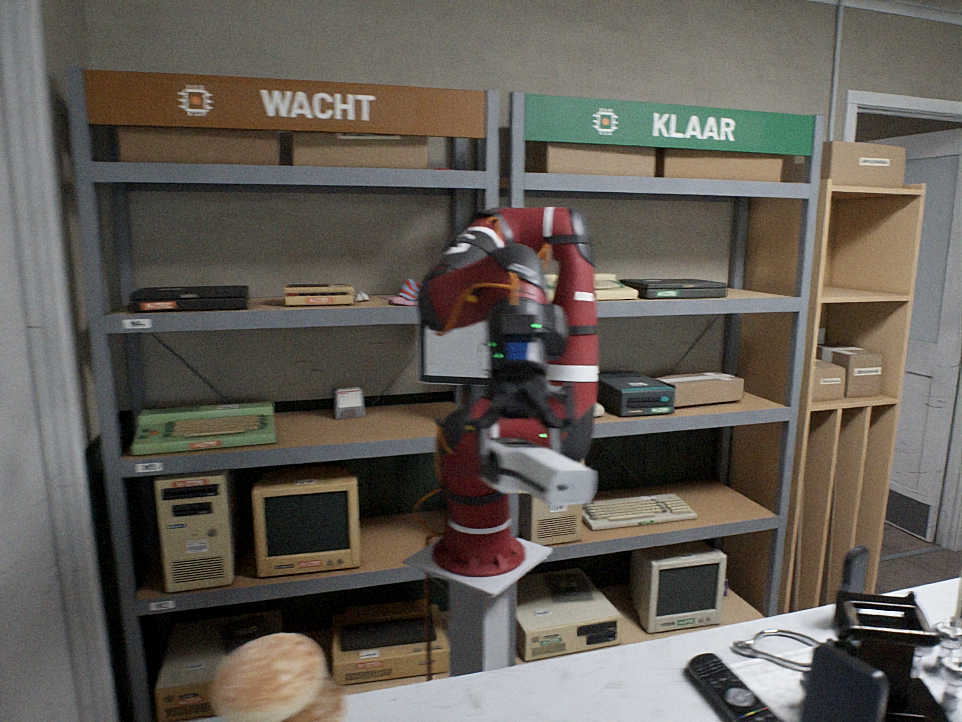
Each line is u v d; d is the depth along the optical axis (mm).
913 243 2306
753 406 2287
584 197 2330
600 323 2455
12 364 1405
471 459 1325
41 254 1482
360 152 1785
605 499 2496
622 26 2274
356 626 2191
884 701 673
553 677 928
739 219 2484
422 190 2170
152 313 1681
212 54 1943
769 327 2454
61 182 1593
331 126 1699
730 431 2648
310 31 2005
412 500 2376
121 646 1907
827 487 2393
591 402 1286
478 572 1393
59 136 1588
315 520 1909
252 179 1666
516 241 1291
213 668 1957
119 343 2015
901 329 2372
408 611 2270
